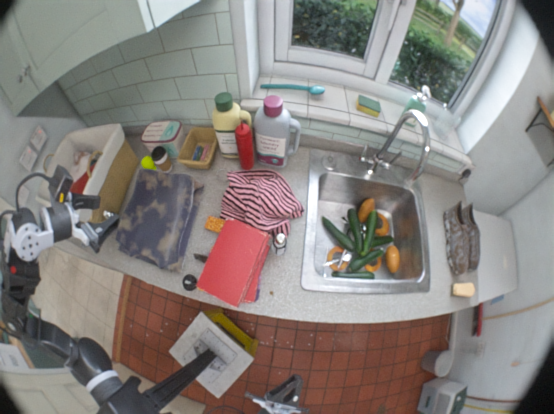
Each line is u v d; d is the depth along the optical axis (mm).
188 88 606
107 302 1284
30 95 210
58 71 191
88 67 463
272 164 718
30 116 363
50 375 298
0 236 76
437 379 843
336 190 816
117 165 620
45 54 140
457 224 544
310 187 699
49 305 1131
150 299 1336
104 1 117
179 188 650
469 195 770
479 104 420
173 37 427
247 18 402
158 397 297
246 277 430
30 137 398
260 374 1121
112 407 151
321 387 1053
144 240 612
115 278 1387
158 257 587
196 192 674
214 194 696
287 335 1248
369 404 928
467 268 514
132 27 168
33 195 471
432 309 490
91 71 484
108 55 441
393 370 1038
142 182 652
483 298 497
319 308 534
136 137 843
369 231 746
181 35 424
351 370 1094
